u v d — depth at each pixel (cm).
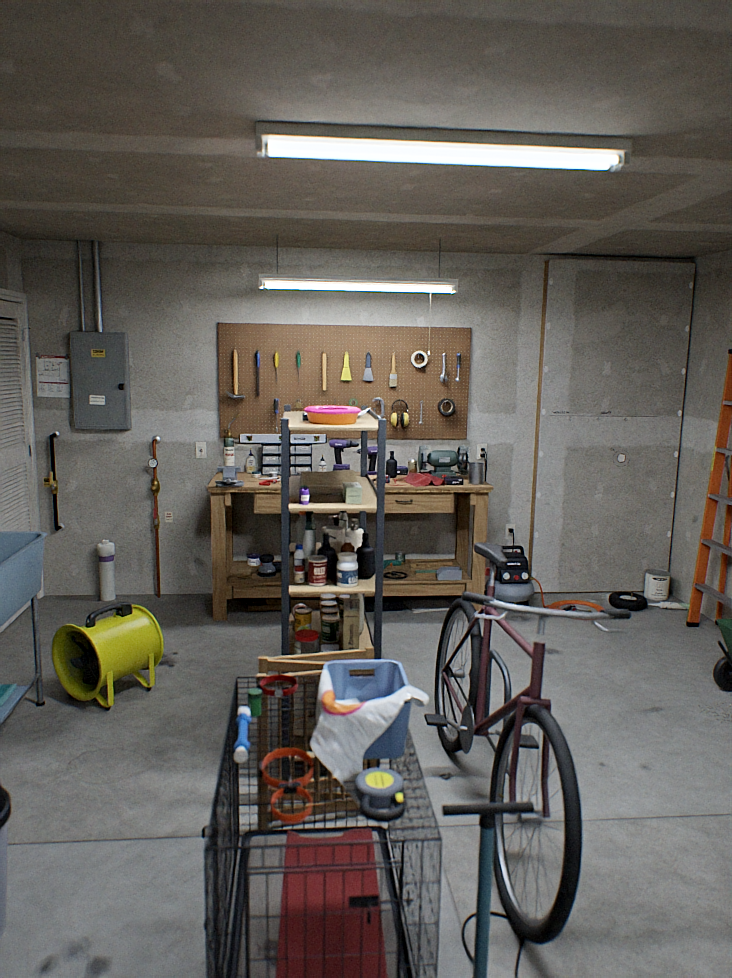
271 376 513.2
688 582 530.0
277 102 213.0
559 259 509.4
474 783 303.9
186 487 523.6
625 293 517.5
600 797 295.7
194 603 516.1
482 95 204.6
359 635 336.4
